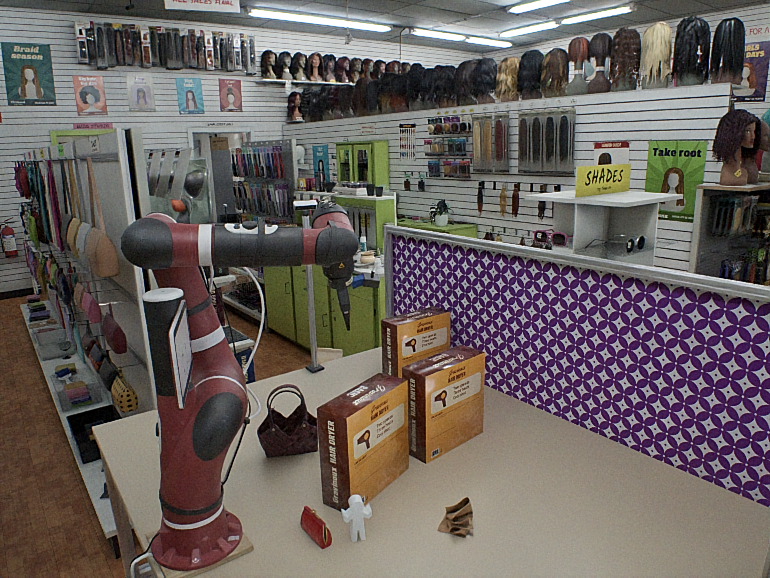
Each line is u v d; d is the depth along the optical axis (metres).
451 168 5.901
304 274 4.528
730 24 3.706
